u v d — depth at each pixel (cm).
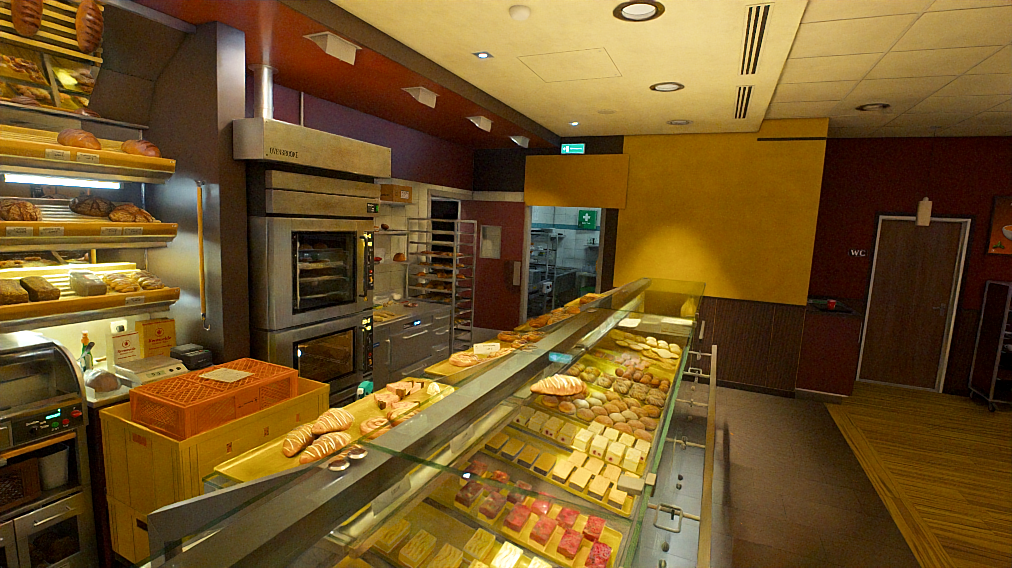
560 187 601.3
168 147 266.6
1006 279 516.8
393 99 392.2
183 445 182.6
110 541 224.5
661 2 227.7
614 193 573.6
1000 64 306.6
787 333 511.1
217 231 254.9
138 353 251.8
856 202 570.5
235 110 254.9
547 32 271.6
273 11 227.2
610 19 250.0
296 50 281.8
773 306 514.4
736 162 516.5
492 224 637.0
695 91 371.9
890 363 579.9
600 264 590.9
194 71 251.0
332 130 414.8
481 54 311.9
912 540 275.0
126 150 246.0
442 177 584.5
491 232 650.7
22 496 191.5
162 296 252.8
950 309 546.8
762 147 504.5
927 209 491.1
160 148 269.9
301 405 236.6
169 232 253.3
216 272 258.6
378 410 137.8
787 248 503.8
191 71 252.0
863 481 342.4
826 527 286.0
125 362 242.9
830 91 391.7
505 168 633.2
